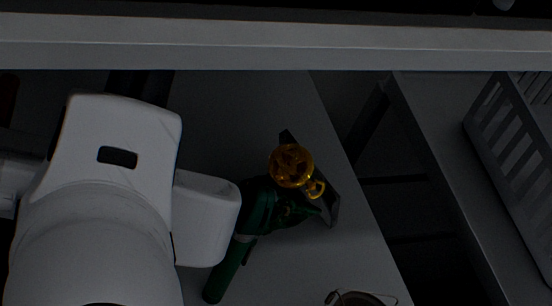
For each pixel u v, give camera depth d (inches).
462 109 46.01
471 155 44.29
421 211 67.05
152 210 20.66
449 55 23.62
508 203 42.79
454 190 41.65
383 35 22.60
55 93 37.38
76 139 20.08
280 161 35.98
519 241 42.25
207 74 41.60
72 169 20.13
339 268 38.42
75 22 18.58
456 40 23.77
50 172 19.98
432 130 44.13
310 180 36.02
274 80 43.22
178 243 24.10
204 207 23.91
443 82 46.61
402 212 66.01
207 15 20.34
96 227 18.24
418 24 23.47
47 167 20.14
